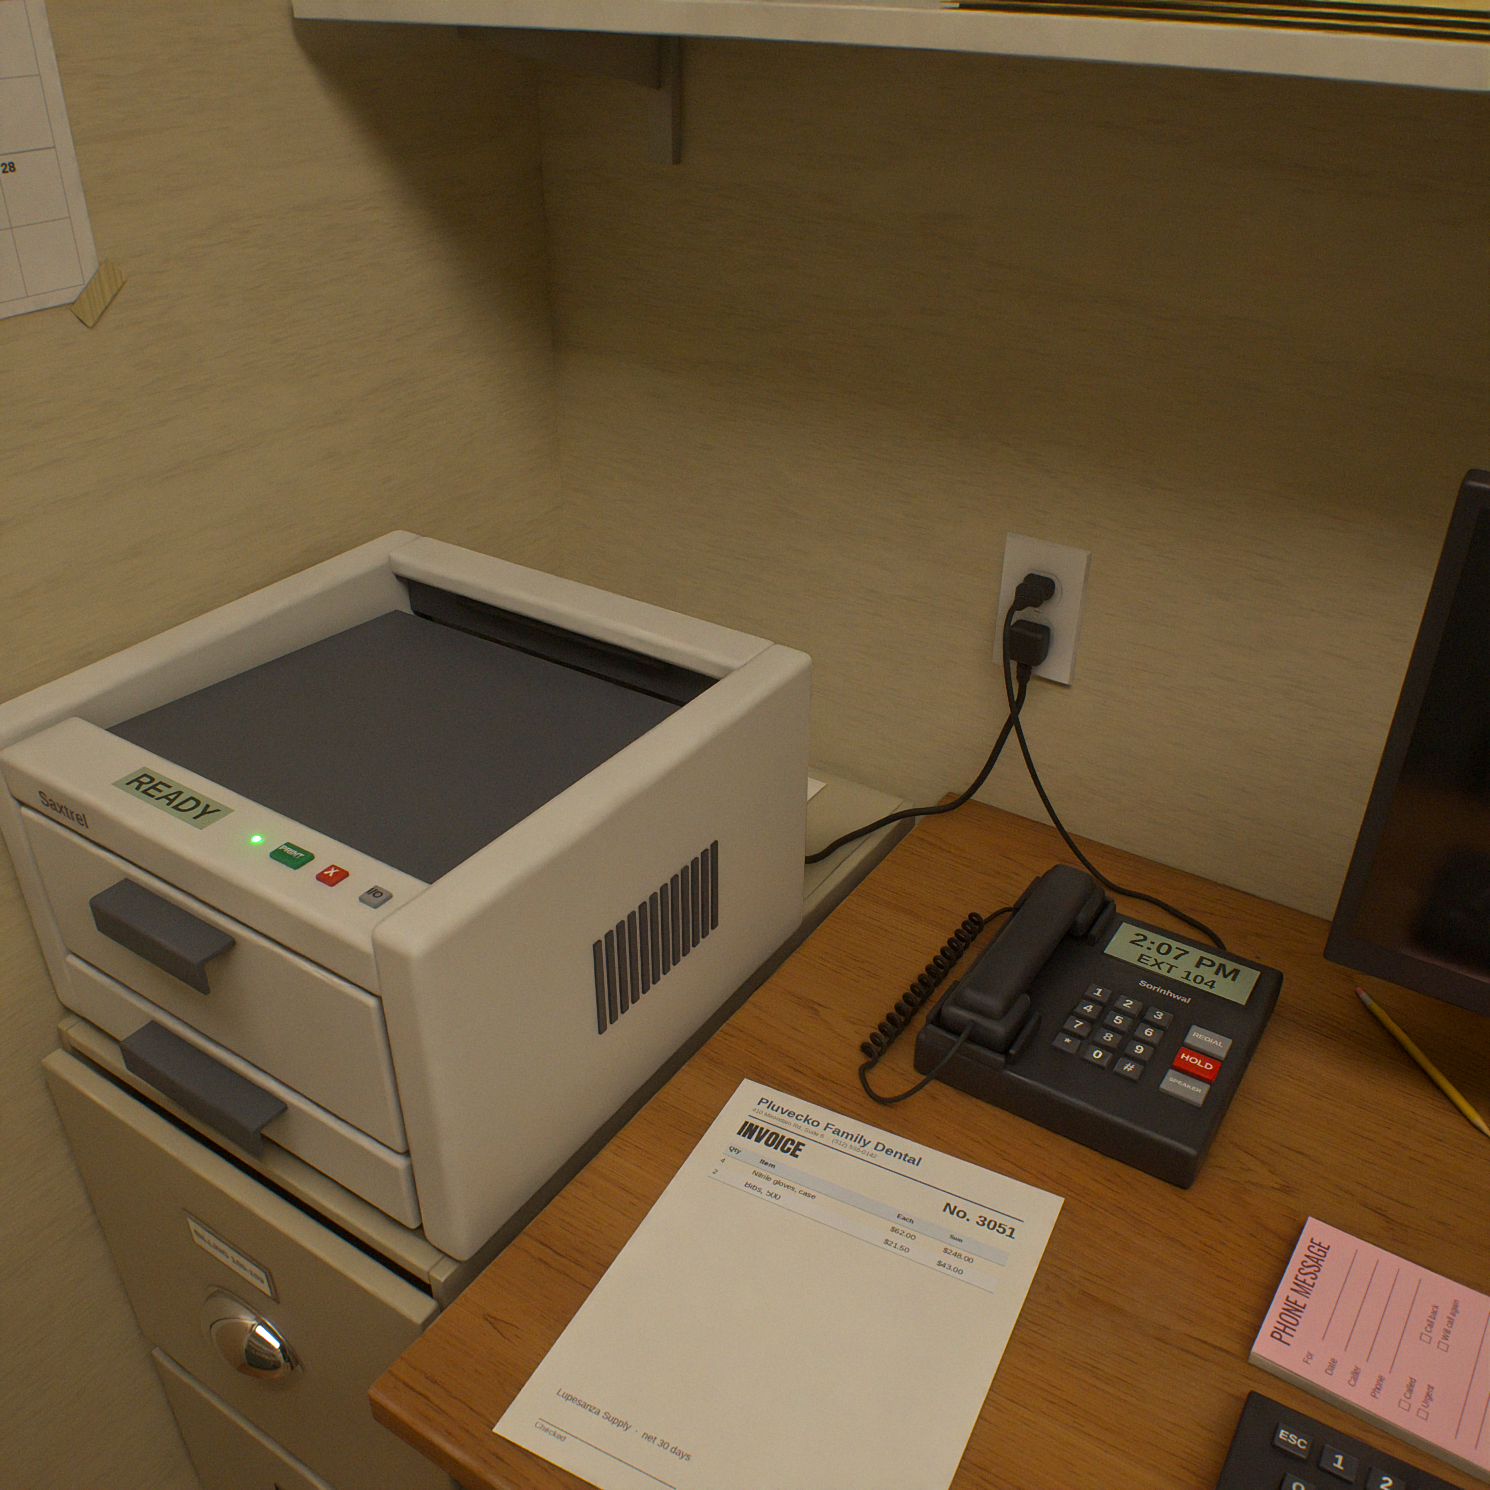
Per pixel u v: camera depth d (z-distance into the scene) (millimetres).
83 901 846
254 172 910
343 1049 734
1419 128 782
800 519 1155
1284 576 946
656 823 806
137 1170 925
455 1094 711
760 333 1096
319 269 980
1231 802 1046
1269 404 900
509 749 886
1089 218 912
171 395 908
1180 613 1001
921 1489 648
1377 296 835
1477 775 705
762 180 1034
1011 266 957
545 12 775
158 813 767
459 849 778
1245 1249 773
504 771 860
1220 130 842
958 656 1127
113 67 805
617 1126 900
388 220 1020
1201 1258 768
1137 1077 840
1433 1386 685
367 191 995
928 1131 849
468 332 1127
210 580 981
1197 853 1082
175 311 892
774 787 927
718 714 846
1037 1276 757
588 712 938
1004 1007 853
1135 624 1025
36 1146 993
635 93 1061
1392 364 847
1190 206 873
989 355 996
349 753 871
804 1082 884
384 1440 890
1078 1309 738
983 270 969
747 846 919
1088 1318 734
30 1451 1070
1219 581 974
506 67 1073
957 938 1006
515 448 1220
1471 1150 837
